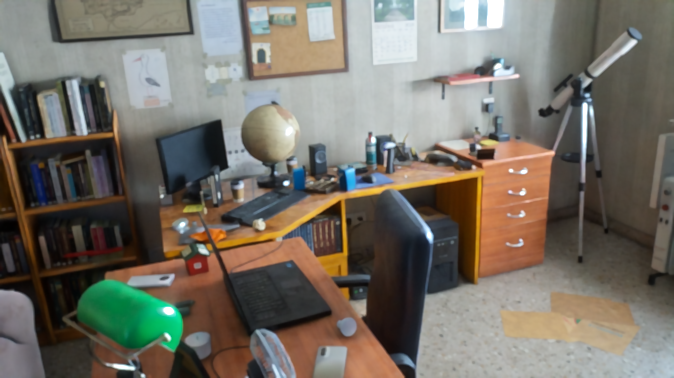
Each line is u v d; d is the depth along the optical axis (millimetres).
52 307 2878
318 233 2782
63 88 2556
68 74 2733
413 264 1480
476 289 3164
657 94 3353
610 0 3582
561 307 2931
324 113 3248
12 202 2624
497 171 3108
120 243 2849
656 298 2971
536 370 2447
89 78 2770
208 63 2944
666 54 3255
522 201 3232
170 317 1059
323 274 1839
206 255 1876
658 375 2373
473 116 3604
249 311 1597
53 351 2781
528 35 3570
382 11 3185
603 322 2774
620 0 3507
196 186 2794
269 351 1178
